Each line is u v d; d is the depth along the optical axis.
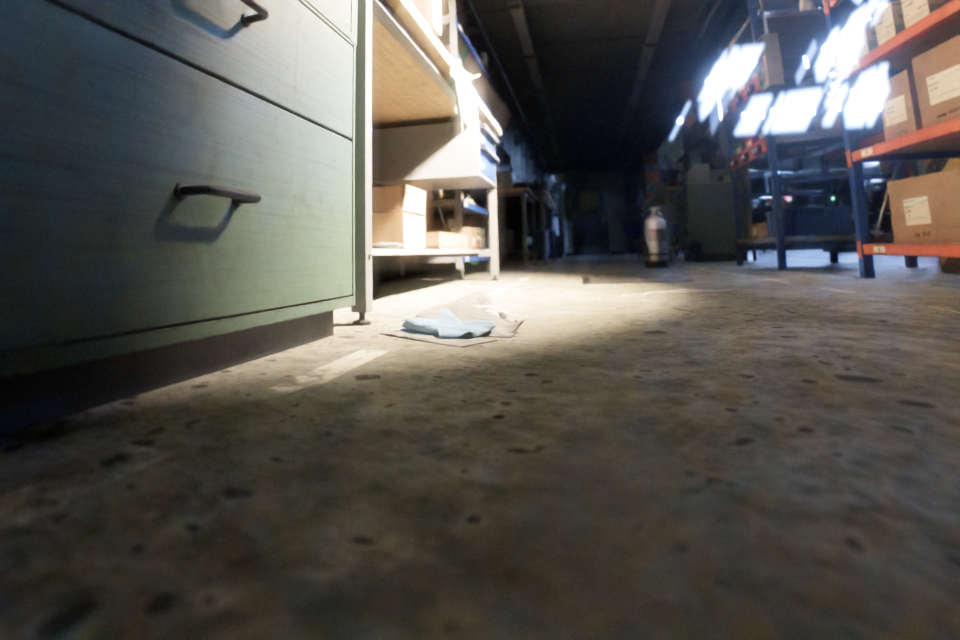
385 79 2.078
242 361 0.750
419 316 1.117
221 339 0.708
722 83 3.797
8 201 0.396
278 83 0.817
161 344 0.551
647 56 6.570
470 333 0.983
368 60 1.271
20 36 0.409
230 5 0.701
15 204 0.401
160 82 0.571
